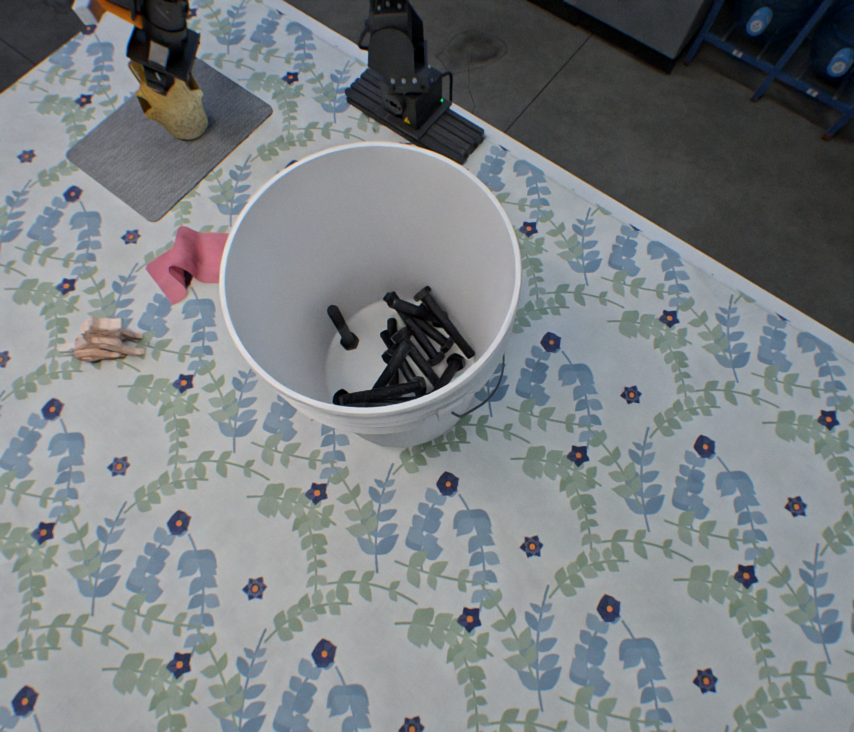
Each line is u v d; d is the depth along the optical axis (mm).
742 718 661
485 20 1989
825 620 696
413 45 823
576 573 714
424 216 602
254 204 484
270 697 667
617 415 782
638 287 848
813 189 1755
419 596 704
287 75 983
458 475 754
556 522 734
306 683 672
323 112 957
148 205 890
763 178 1769
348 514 737
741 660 681
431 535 729
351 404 681
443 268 697
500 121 1841
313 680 673
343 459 761
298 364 653
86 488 748
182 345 815
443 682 673
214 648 684
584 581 710
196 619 695
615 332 823
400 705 665
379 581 710
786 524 734
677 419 780
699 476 754
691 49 1858
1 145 933
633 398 790
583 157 1794
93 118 951
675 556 721
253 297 523
